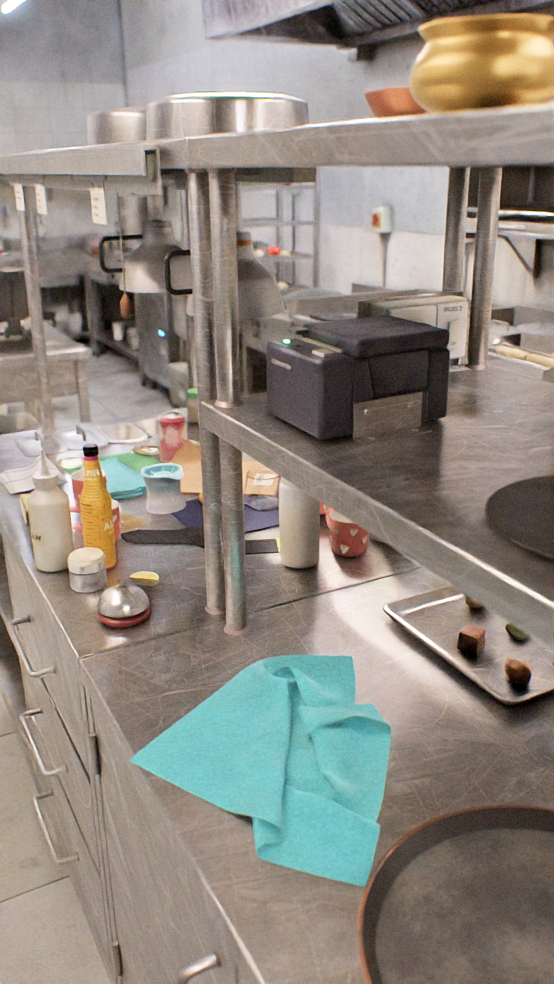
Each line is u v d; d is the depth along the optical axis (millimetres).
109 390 6147
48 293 7274
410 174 4133
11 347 3384
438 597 1369
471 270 3867
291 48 4889
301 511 1450
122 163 1222
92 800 1368
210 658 1227
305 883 840
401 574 1468
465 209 1327
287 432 1043
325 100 4674
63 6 6955
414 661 1212
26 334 3600
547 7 3198
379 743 1040
